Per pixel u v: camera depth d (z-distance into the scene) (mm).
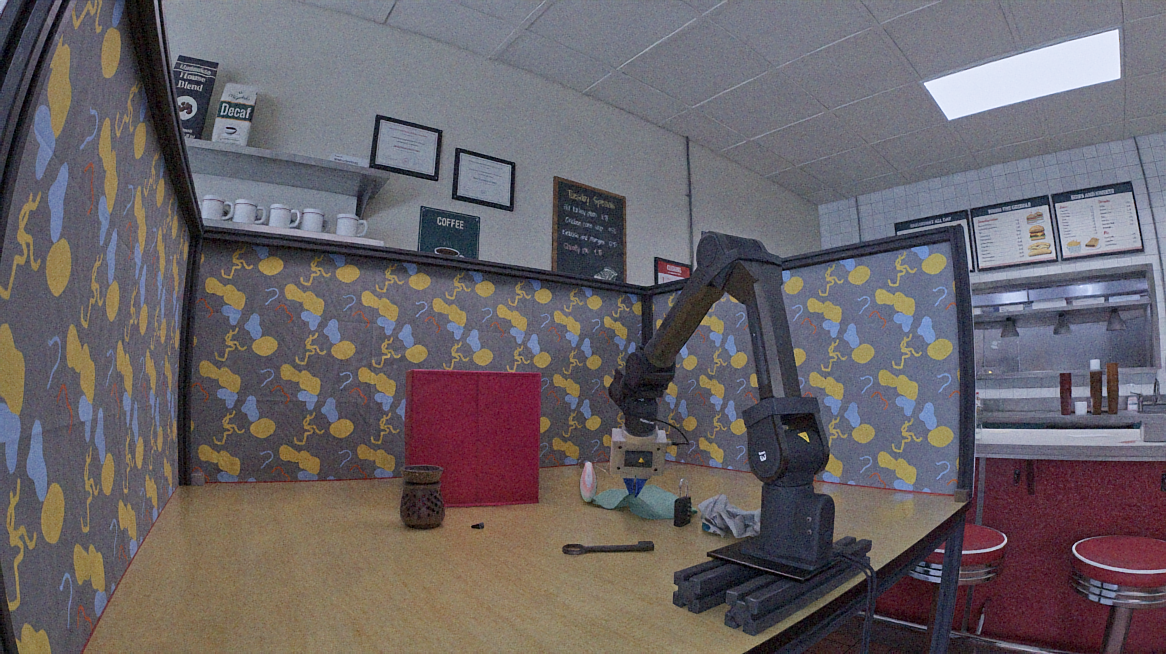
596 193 2791
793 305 1348
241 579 528
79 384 358
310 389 1186
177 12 1529
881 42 2053
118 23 303
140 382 615
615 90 2755
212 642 370
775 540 557
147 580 465
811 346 1296
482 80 2405
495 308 1496
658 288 1766
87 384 381
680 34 2202
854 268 1198
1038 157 2806
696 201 3327
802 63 2341
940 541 800
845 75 2388
